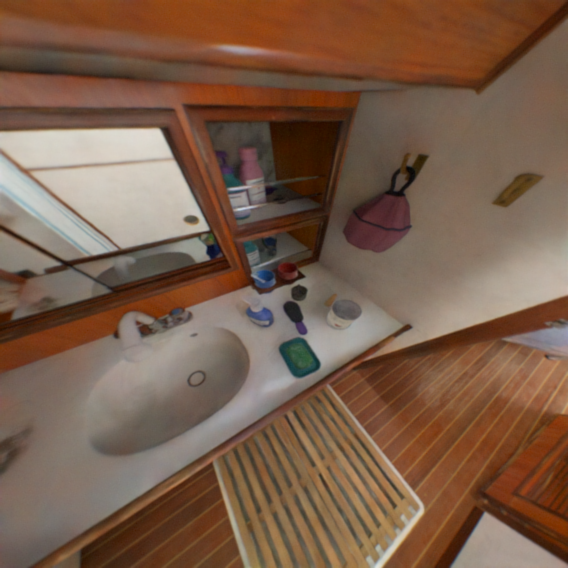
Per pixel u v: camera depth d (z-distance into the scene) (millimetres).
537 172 224
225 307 598
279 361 477
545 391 1098
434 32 148
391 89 291
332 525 735
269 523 735
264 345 508
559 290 261
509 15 157
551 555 553
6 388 421
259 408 403
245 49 115
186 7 92
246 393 424
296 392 427
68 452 347
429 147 294
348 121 349
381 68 160
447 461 873
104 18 86
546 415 1013
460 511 766
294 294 586
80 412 392
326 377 431
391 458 877
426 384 1113
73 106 201
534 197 236
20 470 330
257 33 111
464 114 247
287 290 657
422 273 420
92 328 468
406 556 687
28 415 386
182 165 285
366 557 692
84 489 315
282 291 653
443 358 1230
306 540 708
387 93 301
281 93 277
